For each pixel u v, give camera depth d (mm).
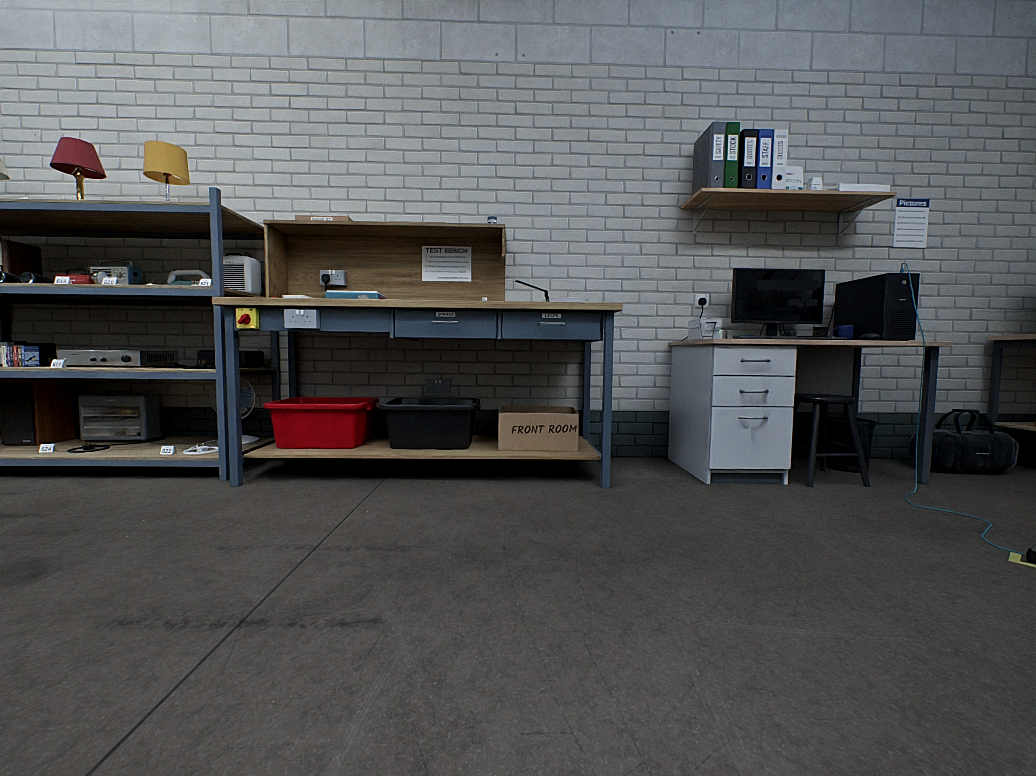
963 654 985
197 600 1164
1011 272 2825
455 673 909
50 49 2603
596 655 968
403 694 852
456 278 2723
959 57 2725
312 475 2351
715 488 2199
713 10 2674
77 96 2623
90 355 2310
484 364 2787
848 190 2498
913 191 2777
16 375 2180
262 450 2266
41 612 1103
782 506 1946
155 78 2627
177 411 2763
